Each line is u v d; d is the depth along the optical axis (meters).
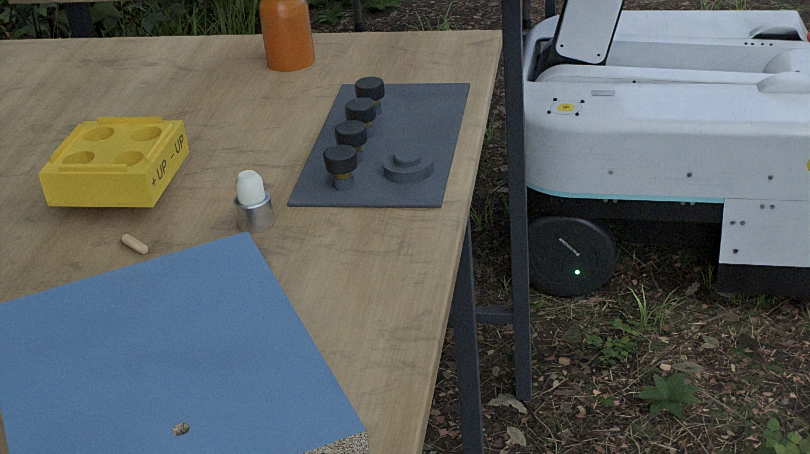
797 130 1.724
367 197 0.893
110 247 0.868
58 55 1.228
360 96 1.005
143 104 1.095
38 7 2.137
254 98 1.084
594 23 1.904
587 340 1.905
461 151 0.954
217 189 0.934
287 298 0.757
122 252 0.861
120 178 0.870
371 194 0.896
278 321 0.735
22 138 1.053
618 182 1.837
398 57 1.140
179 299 0.767
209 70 1.154
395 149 0.959
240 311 0.748
